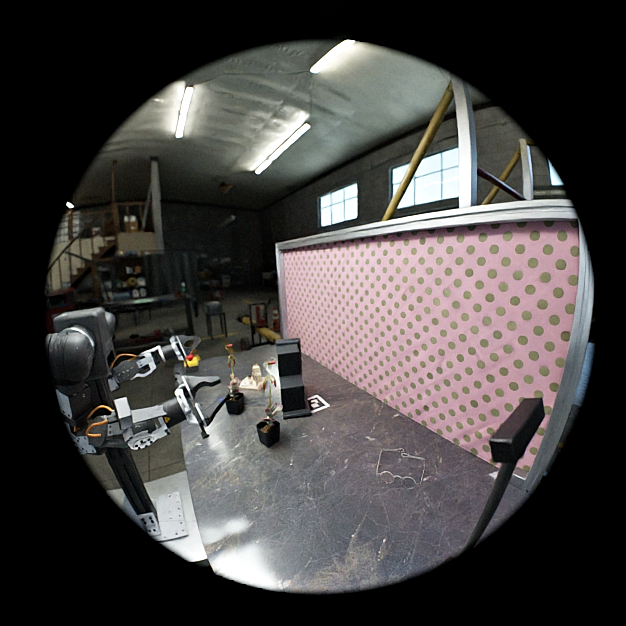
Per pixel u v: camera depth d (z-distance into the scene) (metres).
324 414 0.888
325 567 0.386
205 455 0.683
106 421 0.364
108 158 6.189
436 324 0.716
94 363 0.517
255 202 13.301
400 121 5.376
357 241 0.957
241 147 6.963
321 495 0.556
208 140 6.408
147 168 7.918
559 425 0.424
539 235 0.458
